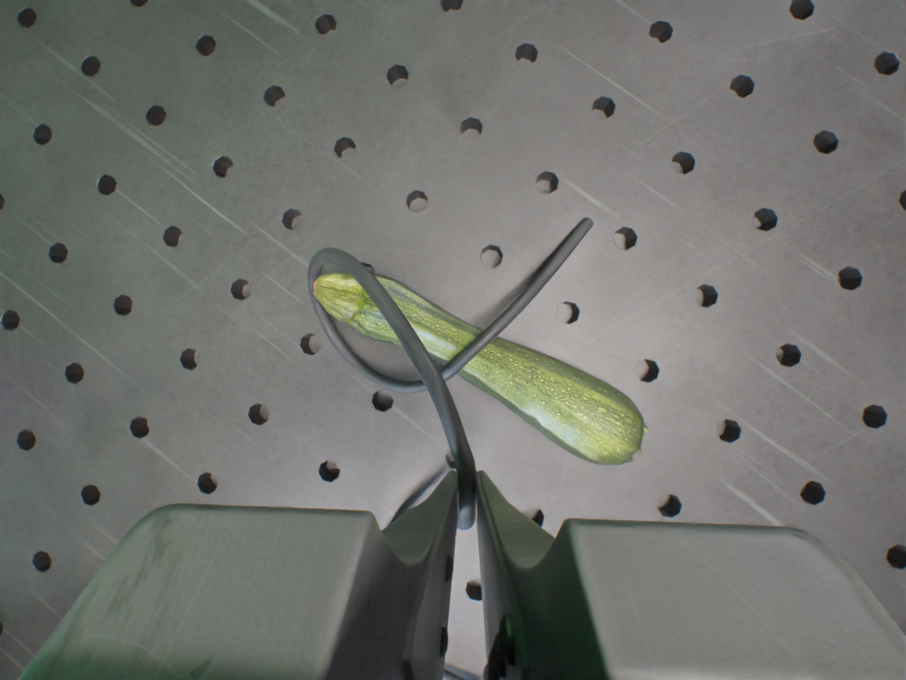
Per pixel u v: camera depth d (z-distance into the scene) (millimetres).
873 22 202
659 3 209
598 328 209
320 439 219
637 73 209
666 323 207
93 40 231
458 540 213
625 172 209
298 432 220
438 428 214
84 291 229
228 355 223
